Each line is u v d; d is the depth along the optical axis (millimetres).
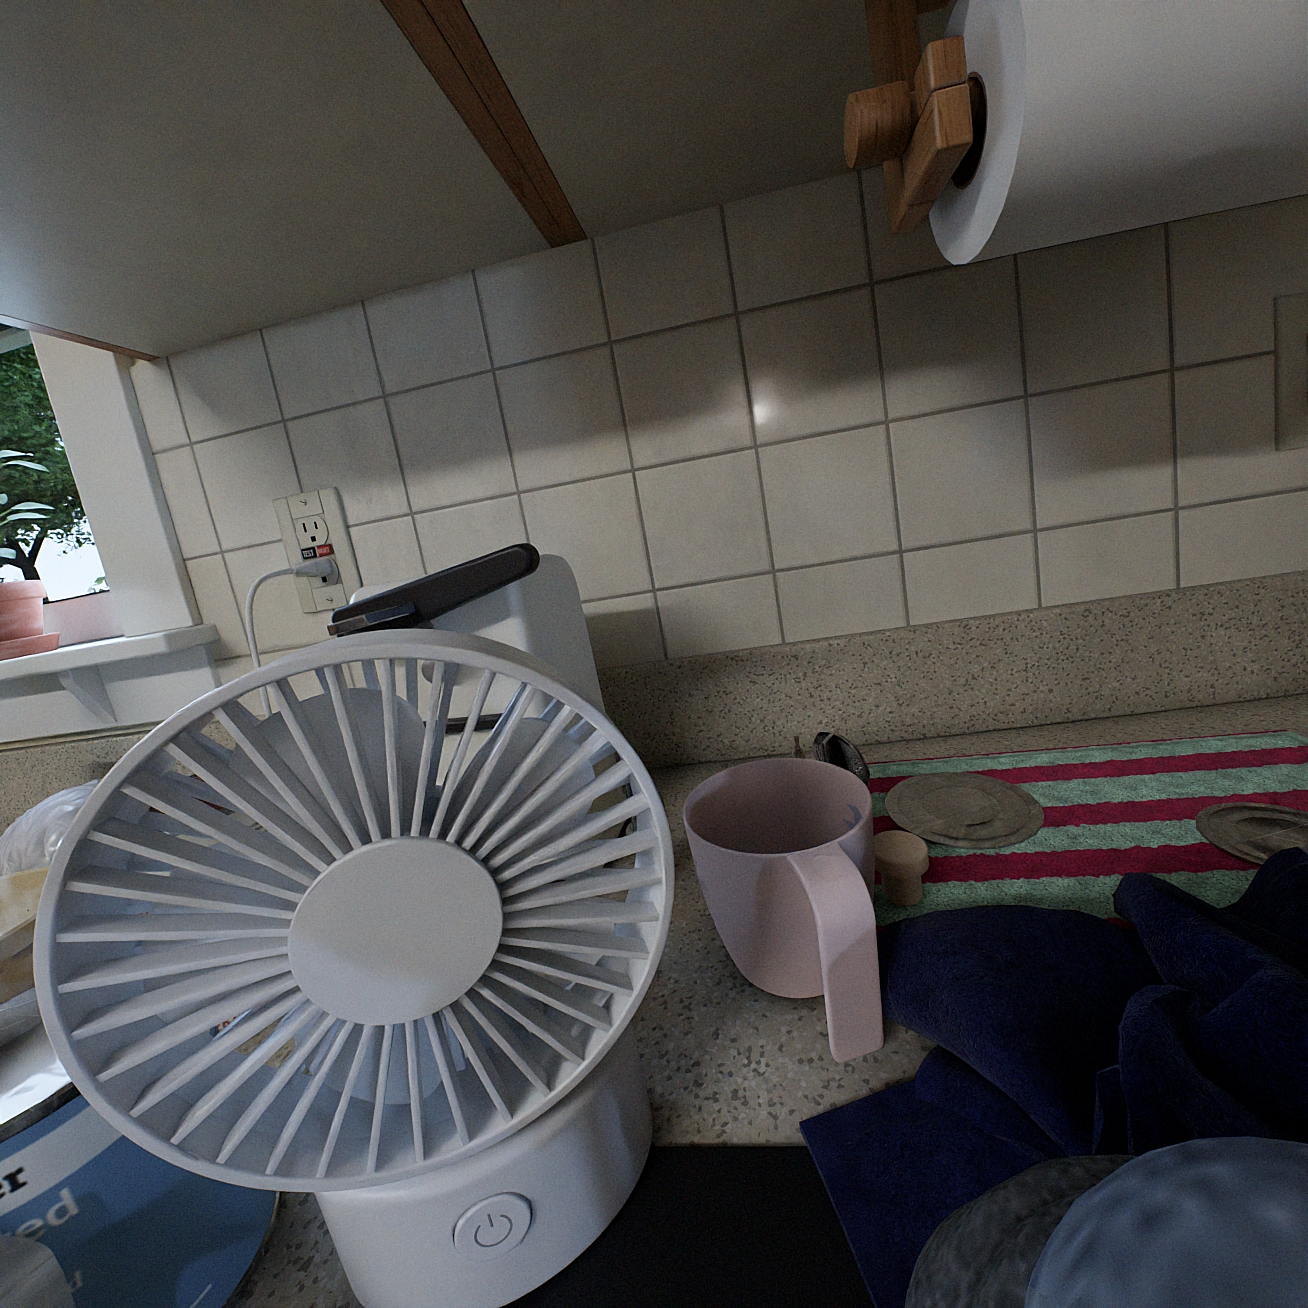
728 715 485
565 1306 150
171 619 543
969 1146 169
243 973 121
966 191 245
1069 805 336
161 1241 149
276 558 528
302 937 121
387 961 127
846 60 302
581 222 417
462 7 235
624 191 388
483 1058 143
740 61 291
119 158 277
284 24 227
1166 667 433
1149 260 397
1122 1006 185
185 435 516
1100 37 184
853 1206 159
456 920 132
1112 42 184
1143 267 398
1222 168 210
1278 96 189
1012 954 193
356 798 136
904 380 432
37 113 243
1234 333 399
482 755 140
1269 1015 125
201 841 259
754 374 445
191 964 116
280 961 123
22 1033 176
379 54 250
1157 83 188
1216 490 419
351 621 254
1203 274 394
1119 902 210
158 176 295
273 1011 123
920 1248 147
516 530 493
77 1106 137
